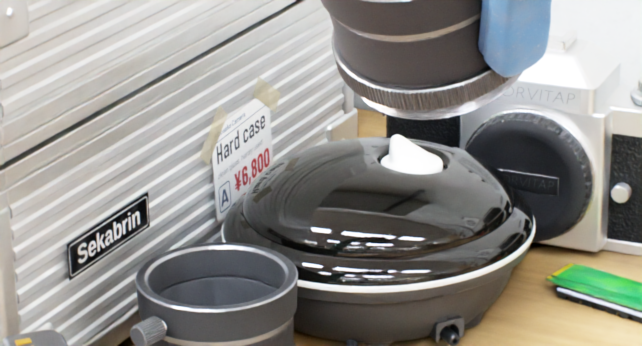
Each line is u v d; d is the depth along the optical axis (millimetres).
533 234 735
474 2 488
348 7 492
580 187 773
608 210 795
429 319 708
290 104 814
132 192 704
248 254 694
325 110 845
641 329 731
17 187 632
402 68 502
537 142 774
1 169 623
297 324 717
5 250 631
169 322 651
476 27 495
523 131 774
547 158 775
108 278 697
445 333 713
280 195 717
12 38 613
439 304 705
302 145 830
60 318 673
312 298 697
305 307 707
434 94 505
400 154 729
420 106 509
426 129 818
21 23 617
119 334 710
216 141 752
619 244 798
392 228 695
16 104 625
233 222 730
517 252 717
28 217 643
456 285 698
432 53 497
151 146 710
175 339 653
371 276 688
